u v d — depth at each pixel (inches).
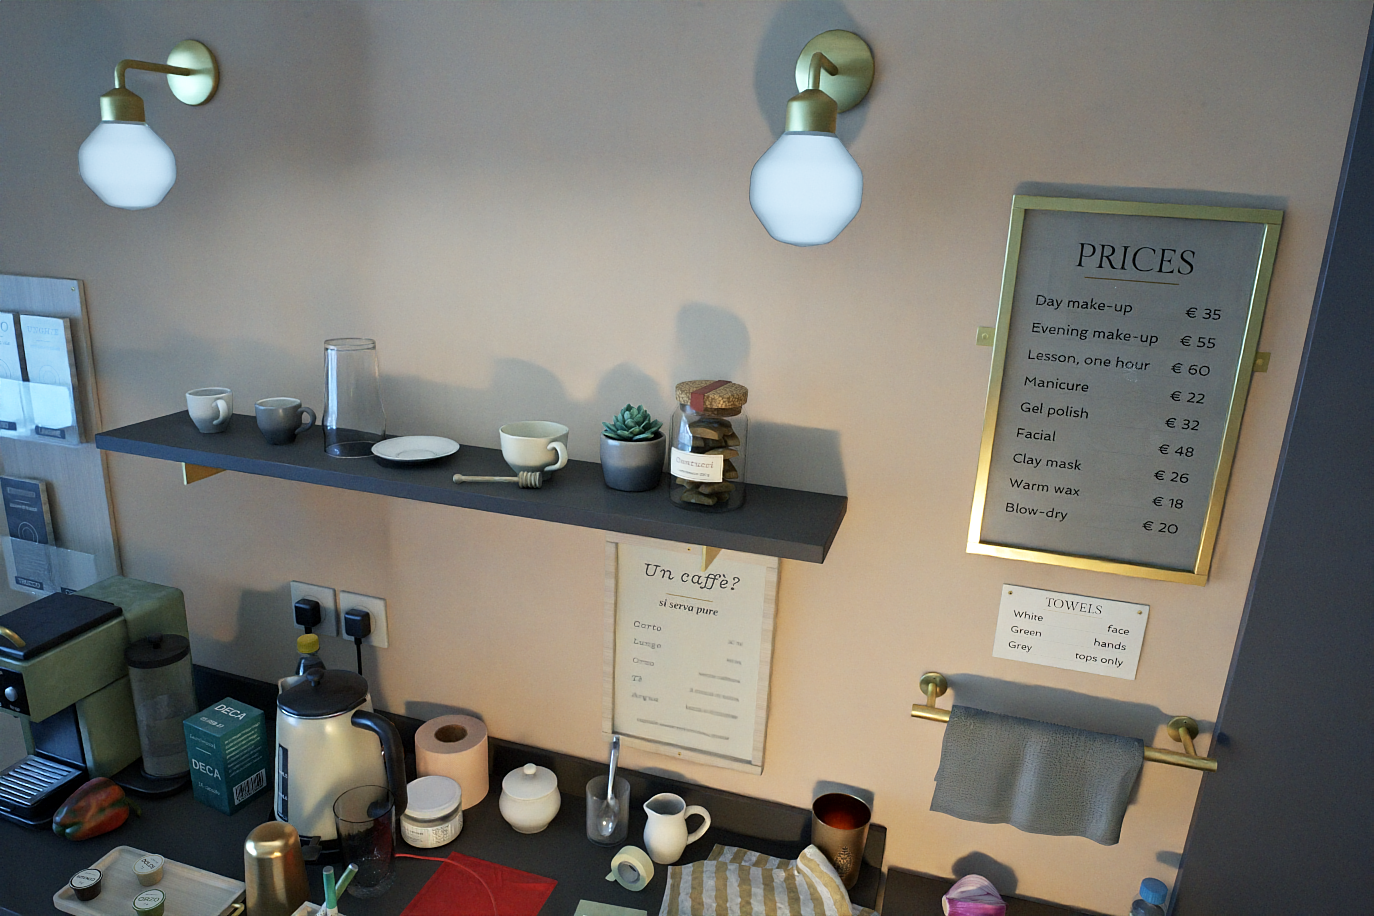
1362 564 38.64
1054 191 39.34
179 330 55.73
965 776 43.74
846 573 46.73
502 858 49.32
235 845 49.05
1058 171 39.09
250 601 59.71
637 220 45.27
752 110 42.27
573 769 54.36
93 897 44.24
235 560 59.18
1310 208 36.58
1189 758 40.71
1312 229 36.75
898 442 44.21
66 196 55.81
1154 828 45.27
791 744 50.25
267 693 60.49
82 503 61.58
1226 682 42.22
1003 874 48.43
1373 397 36.93
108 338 57.68
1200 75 36.57
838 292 43.24
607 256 46.22
